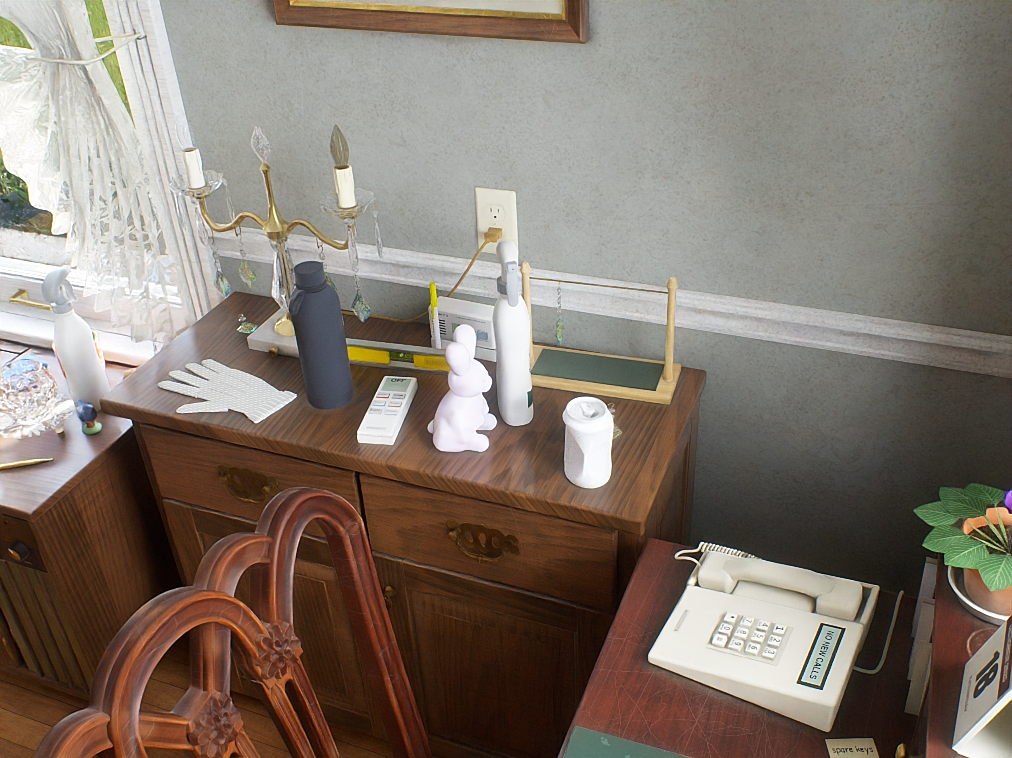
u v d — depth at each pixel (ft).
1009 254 4.420
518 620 5.107
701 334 5.220
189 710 3.130
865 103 4.309
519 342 4.632
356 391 5.214
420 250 5.608
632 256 5.127
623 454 4.674
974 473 5.058
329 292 4.811
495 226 5.316
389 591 5.298
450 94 5.023
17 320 7.170
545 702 5.354
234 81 5.469
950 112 4.201
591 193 5.024
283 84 5.361
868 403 5.071
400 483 4.862
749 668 3.620
